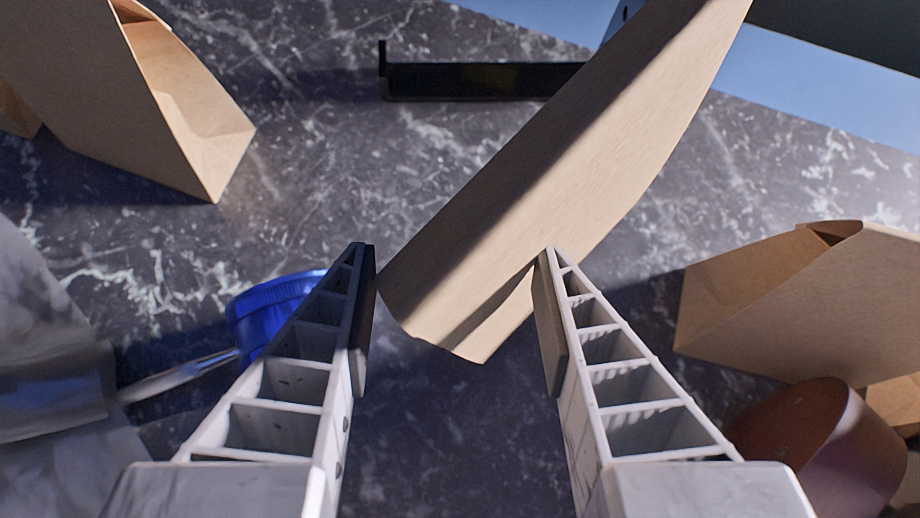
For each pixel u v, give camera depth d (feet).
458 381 0.983
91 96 0.831
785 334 0.844
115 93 0.800
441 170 1.089
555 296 0.376
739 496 0.249
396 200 1.067
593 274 1.052
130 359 0.958
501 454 0.955
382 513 0.918
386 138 1.101
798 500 0.249
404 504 0.924
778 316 0.801
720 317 0.934
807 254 0.753
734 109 1.168
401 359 0.987
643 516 0.241
